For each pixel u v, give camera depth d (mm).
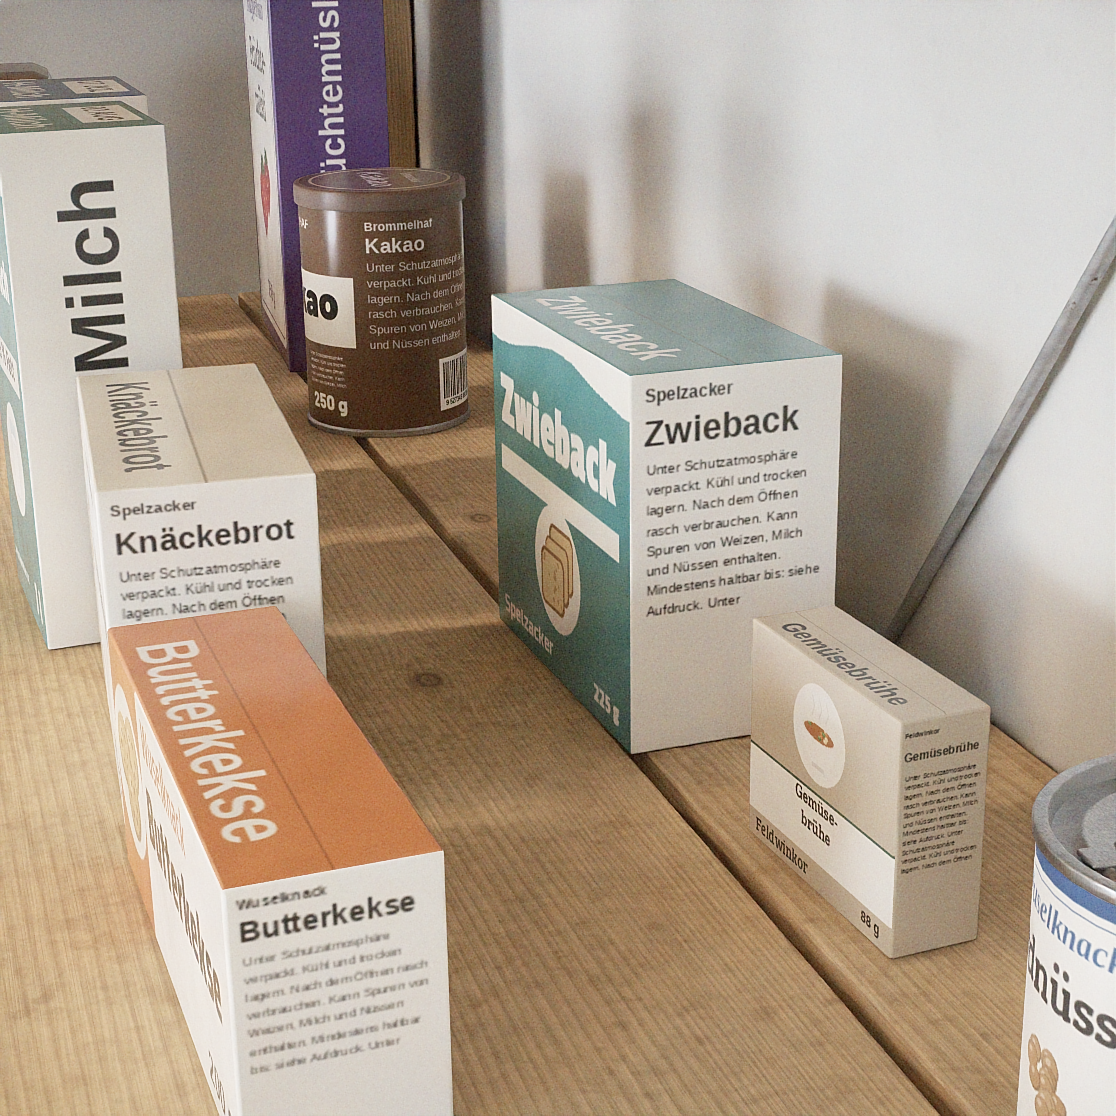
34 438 743
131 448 630
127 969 545
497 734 689
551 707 711
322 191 1019
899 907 538
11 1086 492
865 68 741
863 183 753
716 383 640
